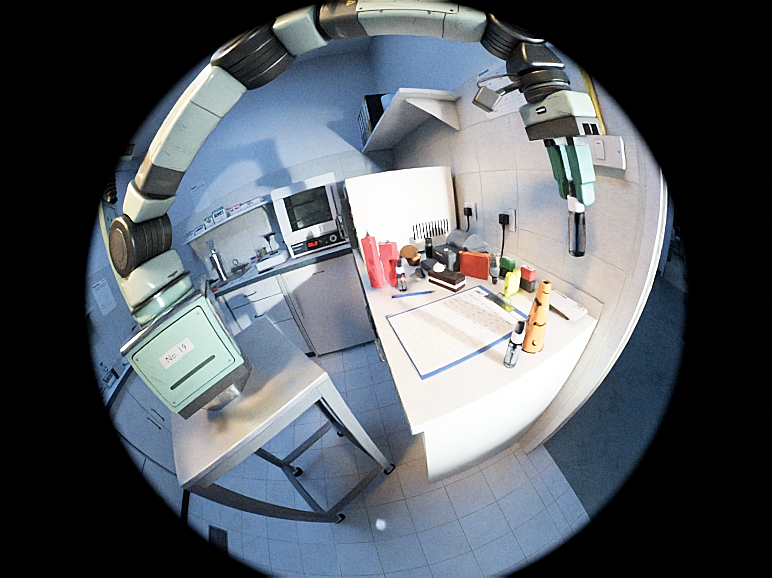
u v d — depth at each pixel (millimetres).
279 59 102
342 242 1410
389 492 712
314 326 1546
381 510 624
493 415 359
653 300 1034
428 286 660
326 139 1387
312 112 1216
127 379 439
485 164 611
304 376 367
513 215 579
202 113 104
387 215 832
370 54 924
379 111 941
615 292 277
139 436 342
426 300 590
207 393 251
